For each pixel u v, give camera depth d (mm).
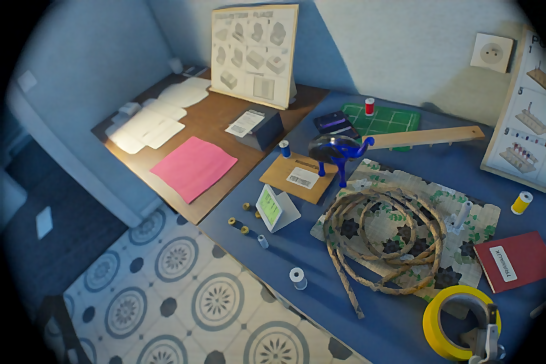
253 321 1154
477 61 547
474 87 599
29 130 1071
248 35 881
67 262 1643
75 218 1943
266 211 567
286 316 1139
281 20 776
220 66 1025
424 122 684
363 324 406
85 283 1492
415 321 389
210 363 1065
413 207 512
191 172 765
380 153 646
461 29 530
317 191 605
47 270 1633
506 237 434
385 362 361
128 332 1229
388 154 638
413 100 743
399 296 421
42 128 1103
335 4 688
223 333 1144
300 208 589
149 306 1308
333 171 635
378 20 645
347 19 699
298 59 922
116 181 1512
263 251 538
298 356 1018
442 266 432
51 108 1112
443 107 694
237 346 1094
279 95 868
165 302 1306
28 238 1927
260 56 873
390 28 640
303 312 443
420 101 730
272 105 884
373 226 516
